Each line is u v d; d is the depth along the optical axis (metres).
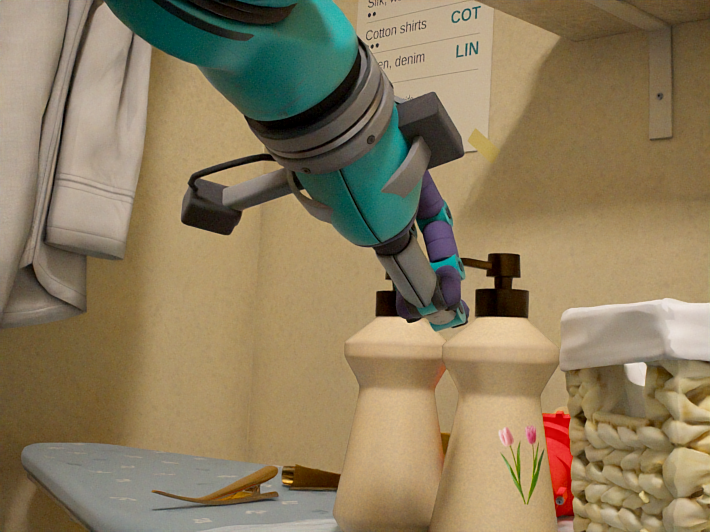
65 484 0.841
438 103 0.456
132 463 0.979
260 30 0.383
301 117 0.423
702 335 0.449
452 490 0.587
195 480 0.889
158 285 1.269
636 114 0.981
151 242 1.264
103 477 0.865
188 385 1.294
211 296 1.322
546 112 1.059
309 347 1.283
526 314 0.606
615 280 0.982
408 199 0.463
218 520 0.693
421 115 0.454
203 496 0.753
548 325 1.033
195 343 1.303
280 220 1.346
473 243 1.113
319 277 1.282
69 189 0.979
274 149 0.445
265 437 1.326
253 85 0.403
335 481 0.867
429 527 0.603
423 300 0.497
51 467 0.921
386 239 0.467
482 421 0.586
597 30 0.993
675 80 0.953
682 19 0.938
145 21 0.370
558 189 1.040
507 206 1.085
